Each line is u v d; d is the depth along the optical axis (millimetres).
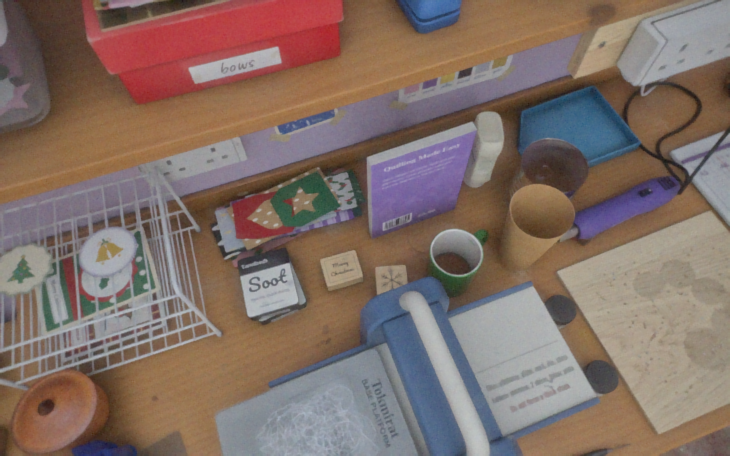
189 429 727
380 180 712
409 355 598
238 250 849
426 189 789
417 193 789
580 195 908
